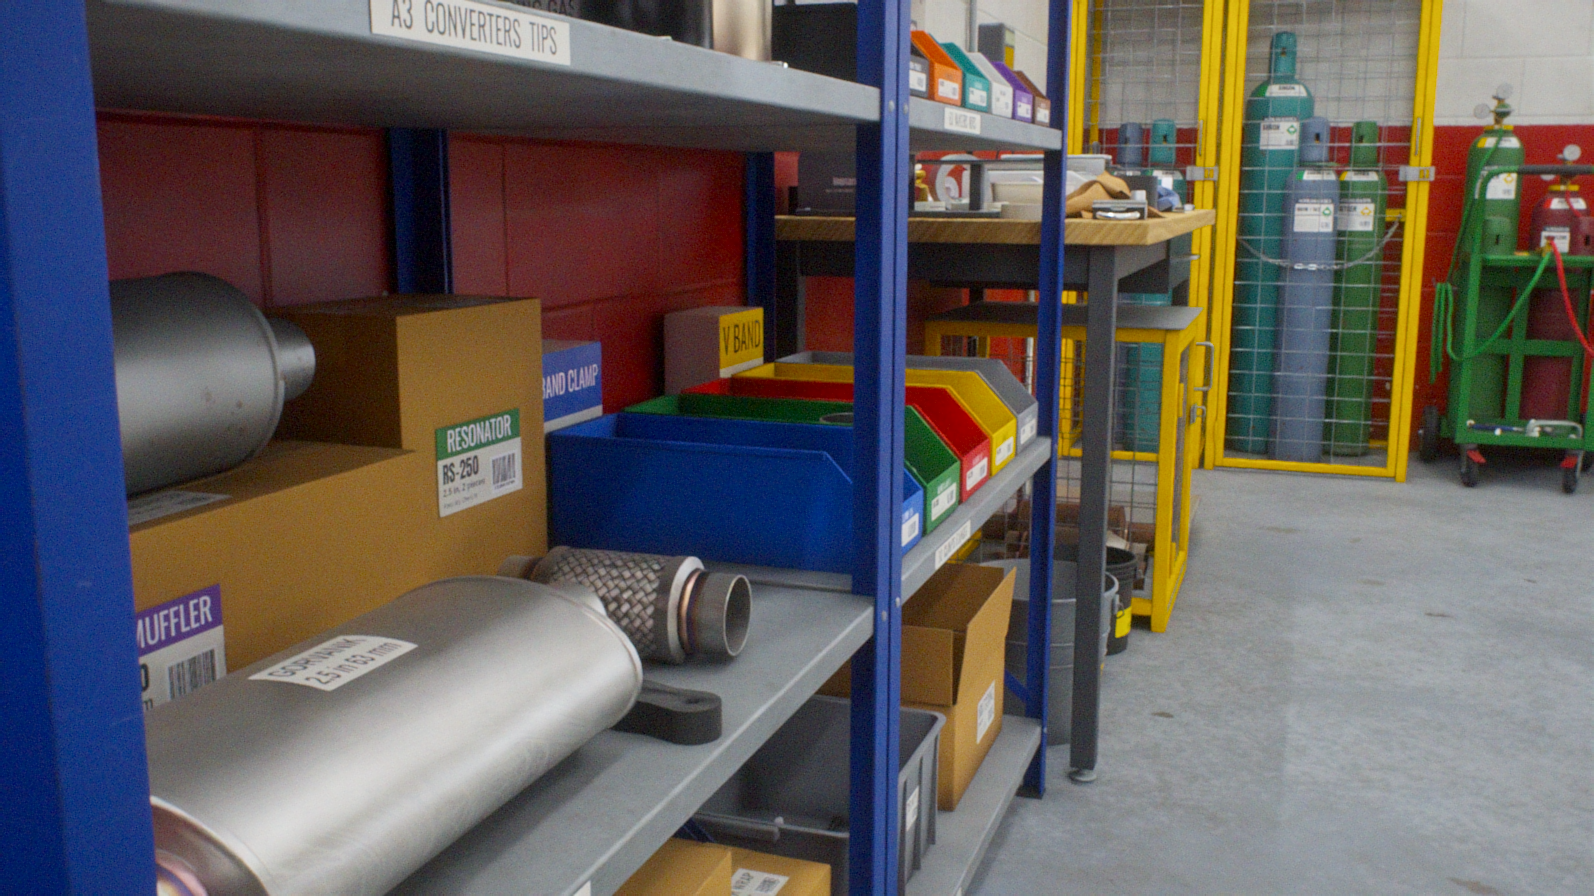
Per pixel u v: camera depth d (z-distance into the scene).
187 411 0.908
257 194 1.224
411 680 0.782
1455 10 4.984
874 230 1.269
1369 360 5.039
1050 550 2.196
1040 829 2.150
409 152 1.407
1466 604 3.330
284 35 0.536
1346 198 4.957
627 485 1.463
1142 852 2.077
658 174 1.967
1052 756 2.427
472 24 0.628
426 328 1.171
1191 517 3.829
